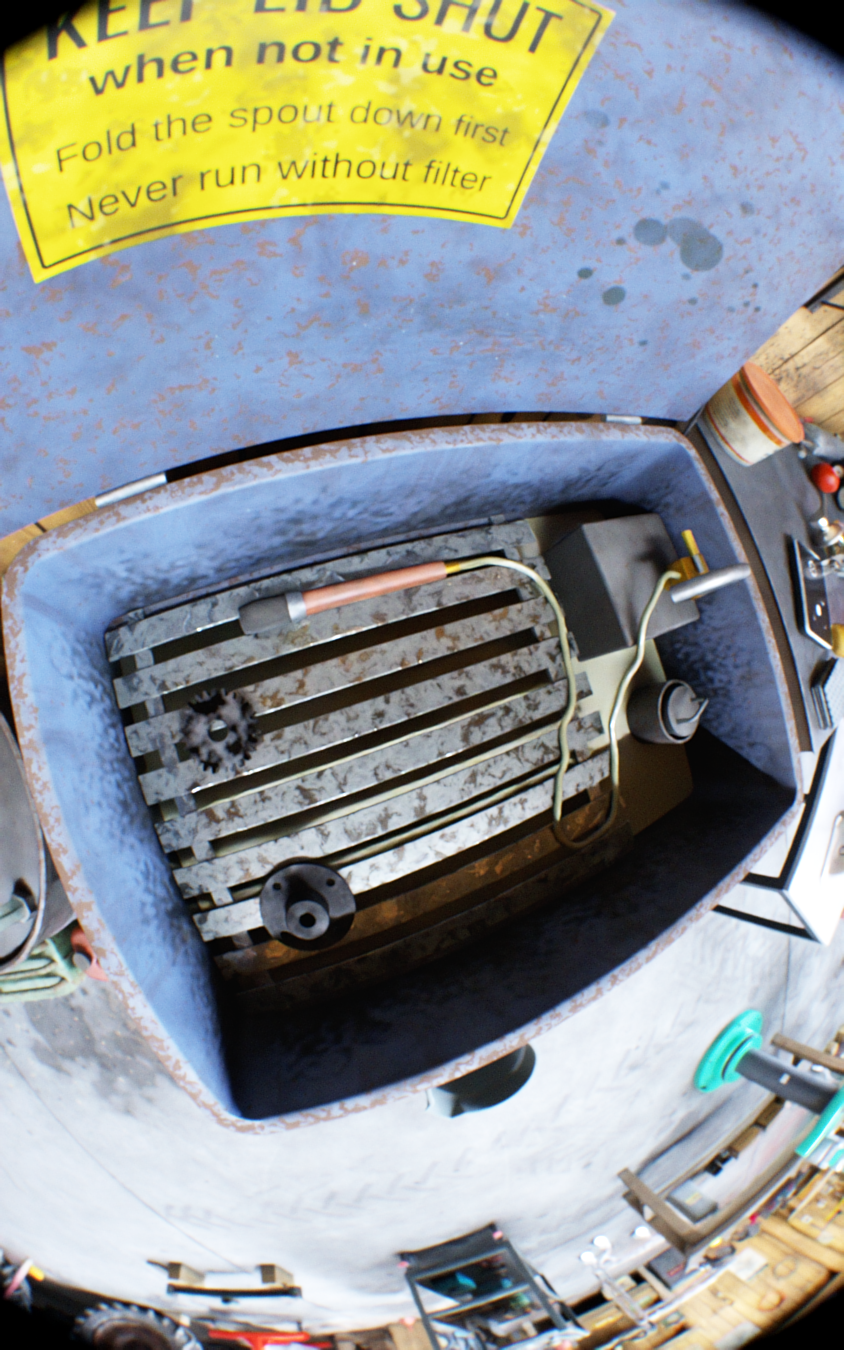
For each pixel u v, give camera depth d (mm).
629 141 88
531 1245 863
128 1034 814
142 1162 651
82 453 208
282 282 164
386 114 76
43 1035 705
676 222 146
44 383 143
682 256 178
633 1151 1117
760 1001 1427
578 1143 1073
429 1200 880
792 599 454
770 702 431
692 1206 657
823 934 608
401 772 444
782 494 501
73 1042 740
